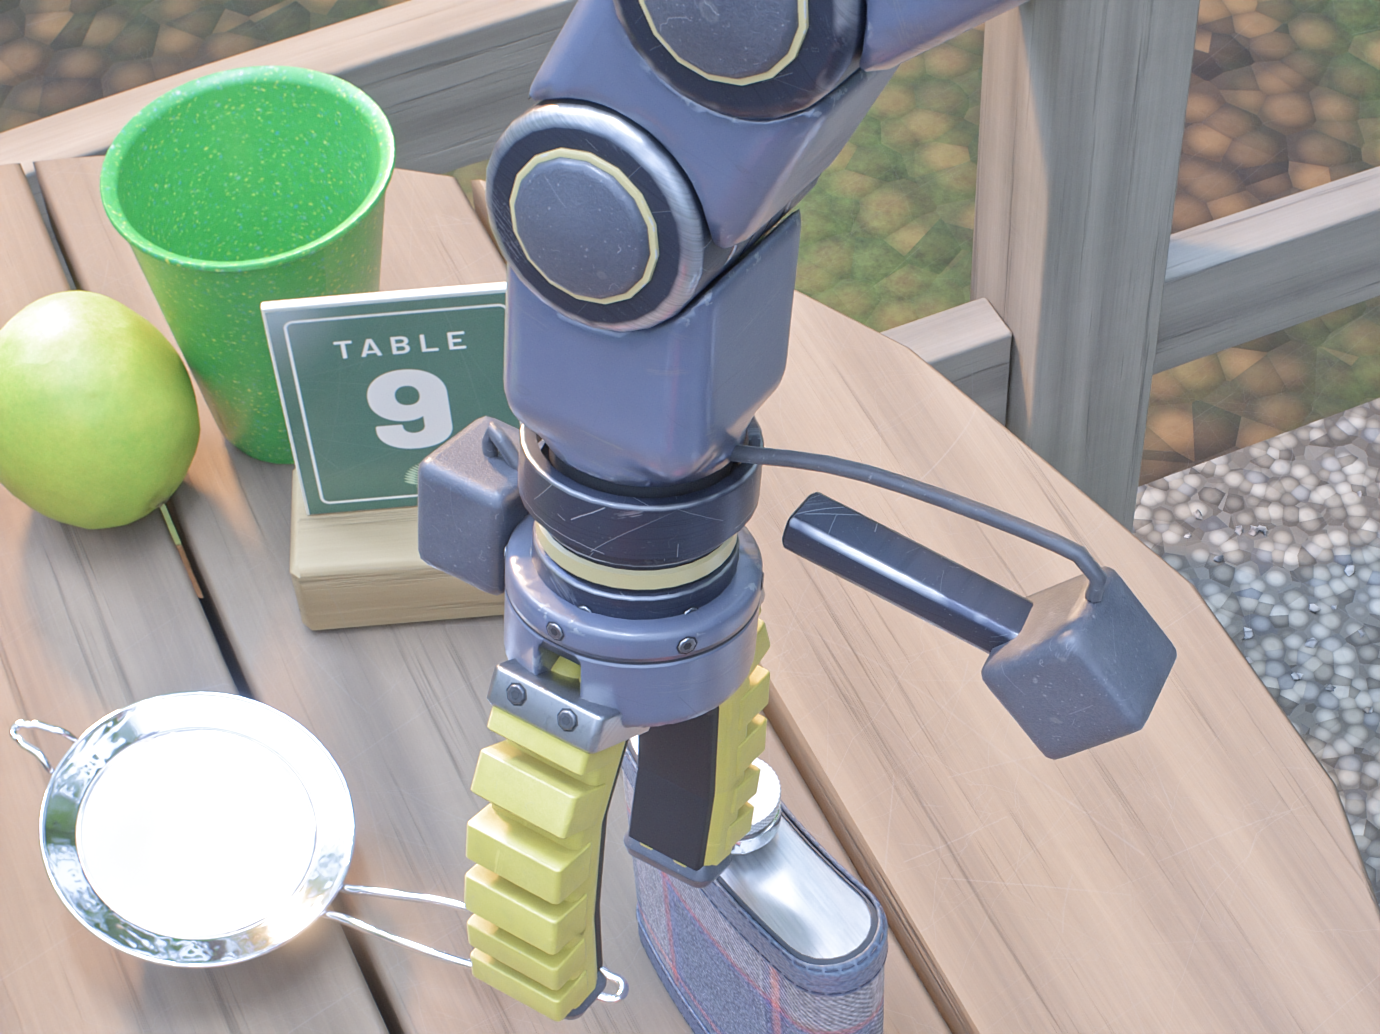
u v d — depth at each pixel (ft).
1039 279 5.381
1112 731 1.632
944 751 2.550
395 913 2.419
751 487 1.689
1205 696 2.600
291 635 2.596
